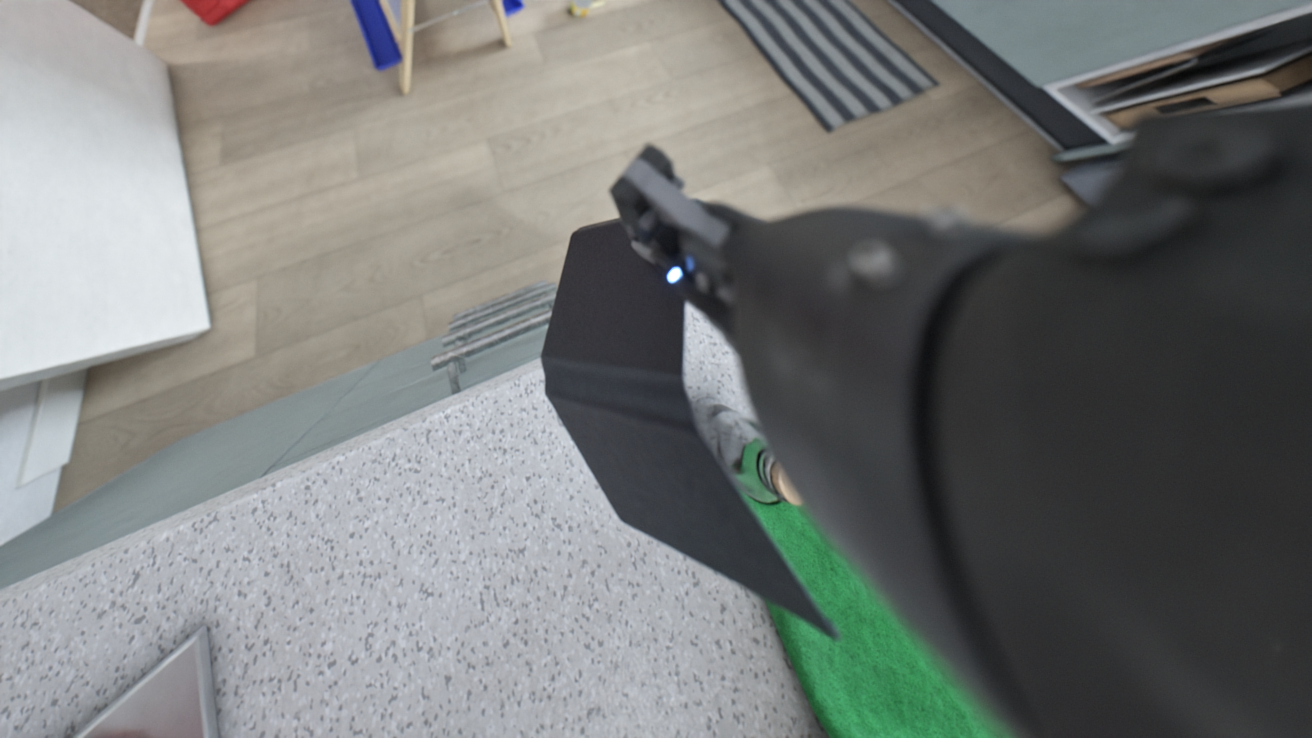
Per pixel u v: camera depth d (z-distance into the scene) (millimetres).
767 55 1510
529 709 241
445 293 1078
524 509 287
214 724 235
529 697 243
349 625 258
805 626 251
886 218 88
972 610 51
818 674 241
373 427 424
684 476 159
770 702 242
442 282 1093
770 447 85
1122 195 61
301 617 259
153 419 933
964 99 1419
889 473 59
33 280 681
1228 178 54
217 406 946
